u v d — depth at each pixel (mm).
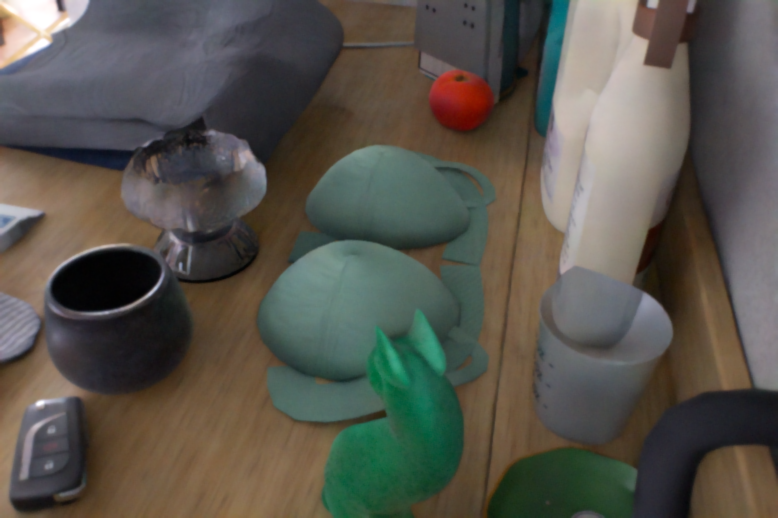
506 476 366
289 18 720
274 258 543
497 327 486
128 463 390
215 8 760
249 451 399
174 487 379
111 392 414
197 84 573
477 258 546
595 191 409
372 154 567
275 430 411
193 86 574
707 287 415
